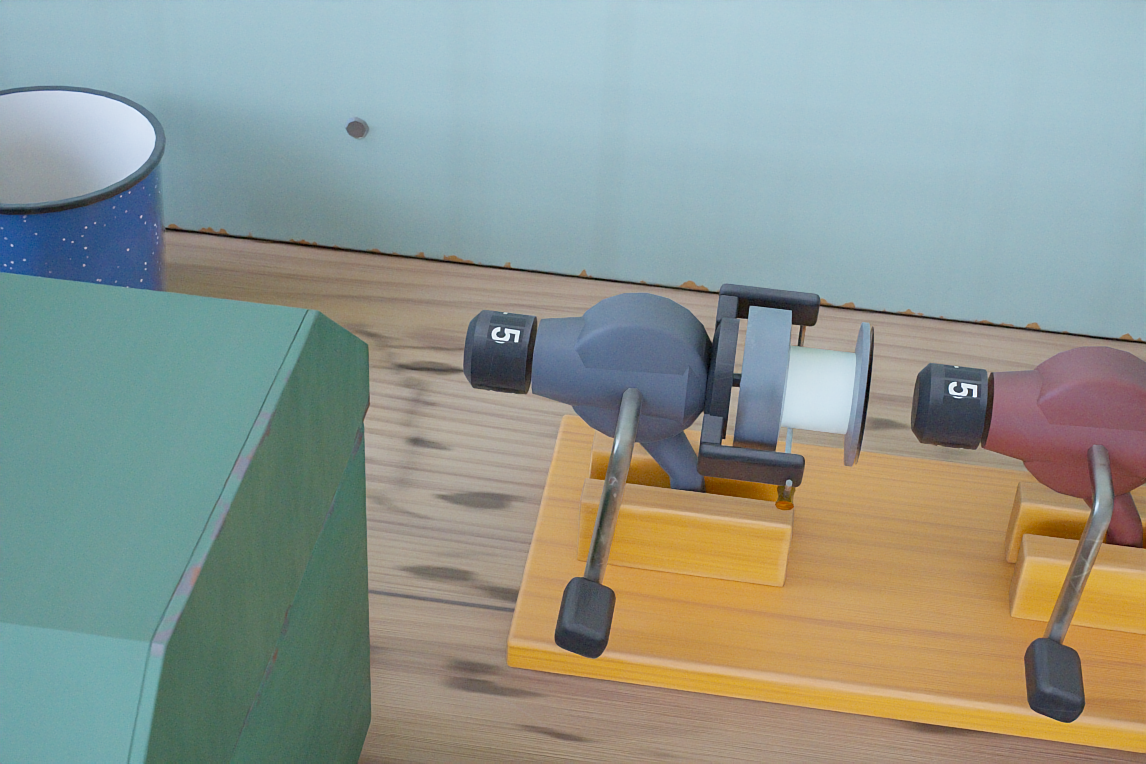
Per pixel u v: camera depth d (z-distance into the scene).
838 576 0.602
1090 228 0.712
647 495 0.590
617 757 0.550
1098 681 0.568
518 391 0.576
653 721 0.562
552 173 0.731
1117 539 0.584
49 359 0.400
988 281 0.732
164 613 0.339
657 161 0.721
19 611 0.337
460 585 0.607
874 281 0.739
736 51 0.690
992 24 0.670
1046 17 0.665
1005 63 0.678
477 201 0.743
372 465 0.656
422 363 0.707
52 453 0.374
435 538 0.626
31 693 0.331
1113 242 0.714
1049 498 0.598
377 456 0.660
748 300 0.585
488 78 0.711
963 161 0.703
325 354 0.431
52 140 0.713
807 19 0.678
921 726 0.565
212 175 0.754
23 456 0.373
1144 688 0.567
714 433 0.557
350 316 0.731
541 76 0.707
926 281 0.736
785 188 0.720
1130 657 0.578
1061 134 0.691
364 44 0.710
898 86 0.689
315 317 0.418
